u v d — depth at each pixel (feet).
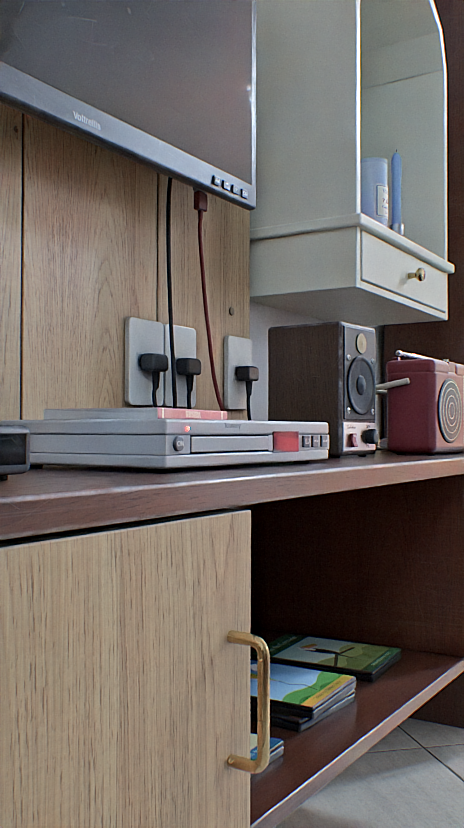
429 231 5.561
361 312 5.180
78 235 3.370
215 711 2.038
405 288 4.842
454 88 6.078
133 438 2.295
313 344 3.695
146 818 1.803
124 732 1.744
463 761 5.359
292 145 4.480
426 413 4.007
